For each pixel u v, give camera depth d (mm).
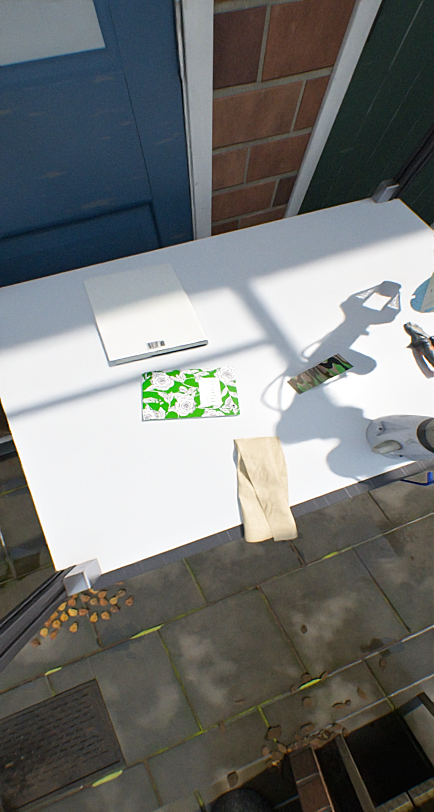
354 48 363
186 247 508
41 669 931
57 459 384
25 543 1054
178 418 402
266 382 422
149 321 428
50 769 853
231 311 463
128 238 553
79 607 988
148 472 379
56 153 371
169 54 315
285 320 458
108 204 467
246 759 861
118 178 431
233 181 505
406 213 537
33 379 423
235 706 901
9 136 338
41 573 1021
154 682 921
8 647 223
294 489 372
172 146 412
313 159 507
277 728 882
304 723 889
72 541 351
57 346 441
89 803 829
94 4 269
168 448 389
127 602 991
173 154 424
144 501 367
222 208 557
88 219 488
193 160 436
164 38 302
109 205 469
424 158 466
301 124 444
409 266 495
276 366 431
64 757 862
